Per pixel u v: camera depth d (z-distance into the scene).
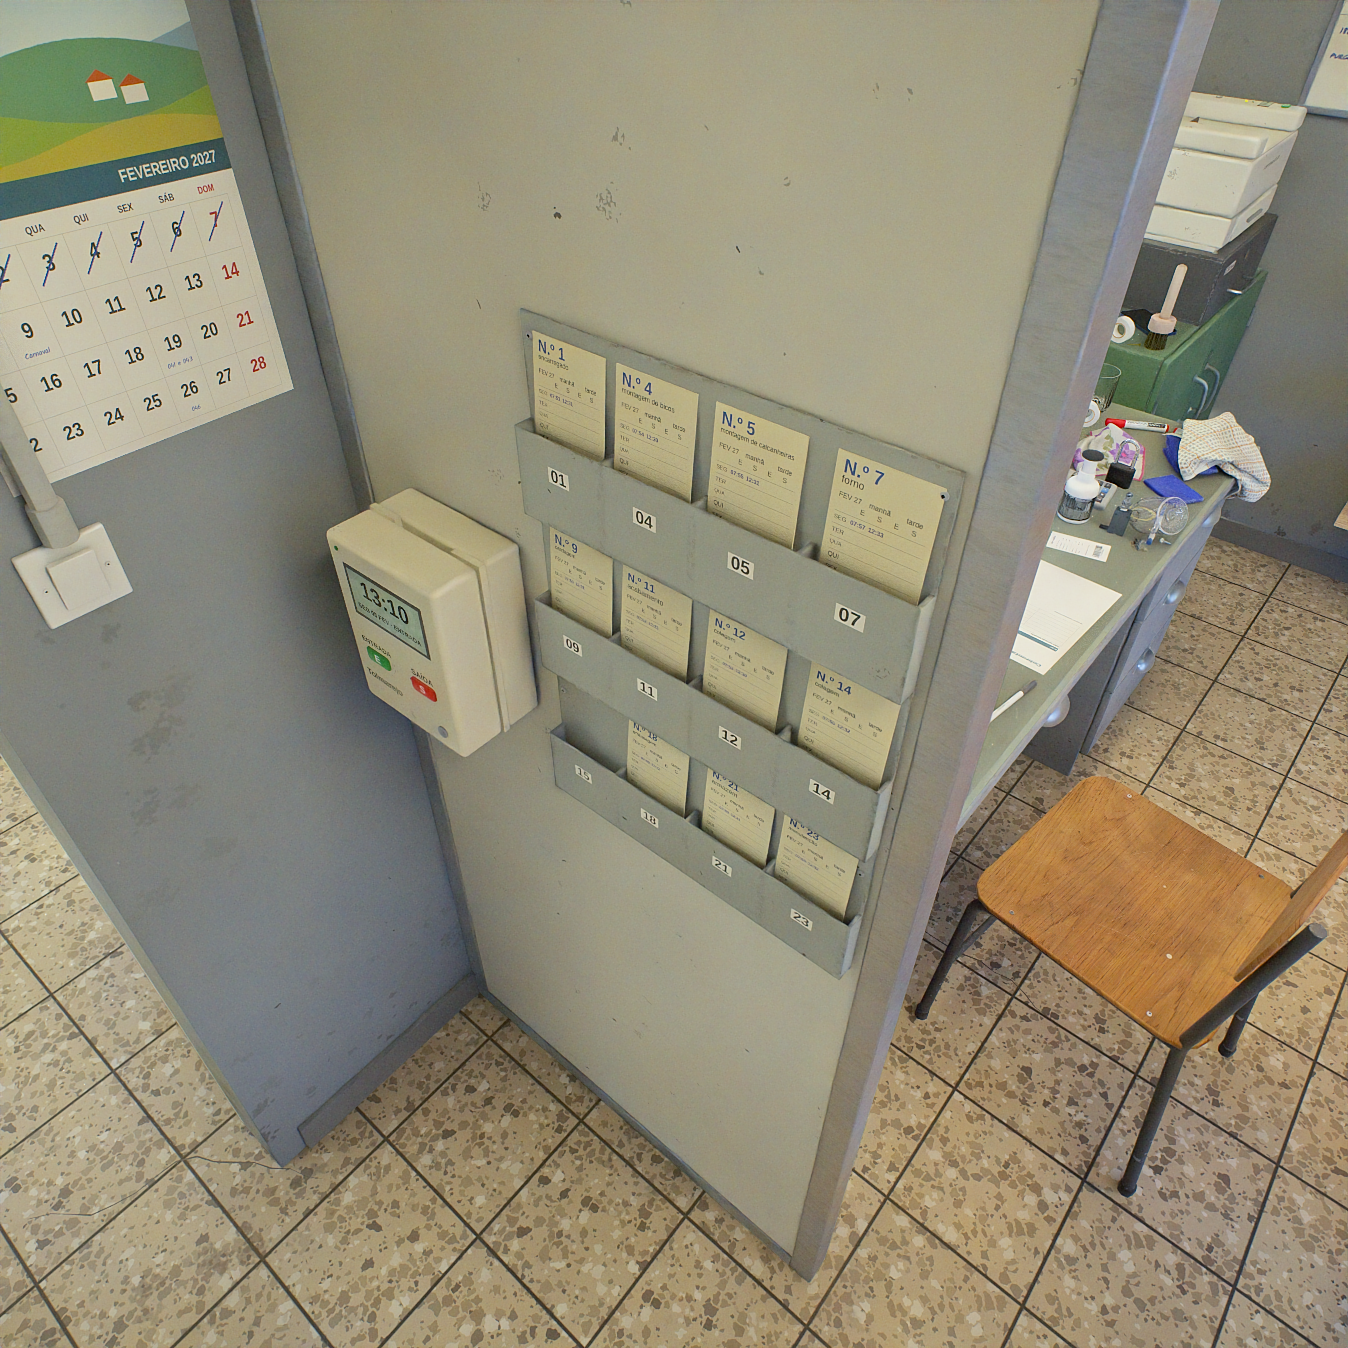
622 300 0.767
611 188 0.717
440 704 1.088
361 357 1.056
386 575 1.007
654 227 0.710
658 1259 1.648
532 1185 1.733
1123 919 1.618
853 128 0.578
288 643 1.248
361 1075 1.801
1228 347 2.765
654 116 0.662
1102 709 2.287
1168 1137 1.804
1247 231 2.481
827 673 0.823
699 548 0.816
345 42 0.821
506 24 0.704
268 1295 1.609
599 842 1.293
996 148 0.533
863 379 0.662
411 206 0.874
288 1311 1.593
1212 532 3.241
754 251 0.666
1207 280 2.380
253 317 1.027
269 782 1.327
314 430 1.142
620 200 0.718
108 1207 1.707
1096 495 1.913
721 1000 1.299
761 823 1.000
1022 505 0.629
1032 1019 1.971
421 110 0.804
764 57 0.592
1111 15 0.468
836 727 0.845
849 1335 1.571
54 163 0.838
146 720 1.139
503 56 0.720
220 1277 1.629
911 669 0.742
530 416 0.918
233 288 0.998
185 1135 1.796
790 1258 1.620
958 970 2.051
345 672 1.346
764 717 0.899
